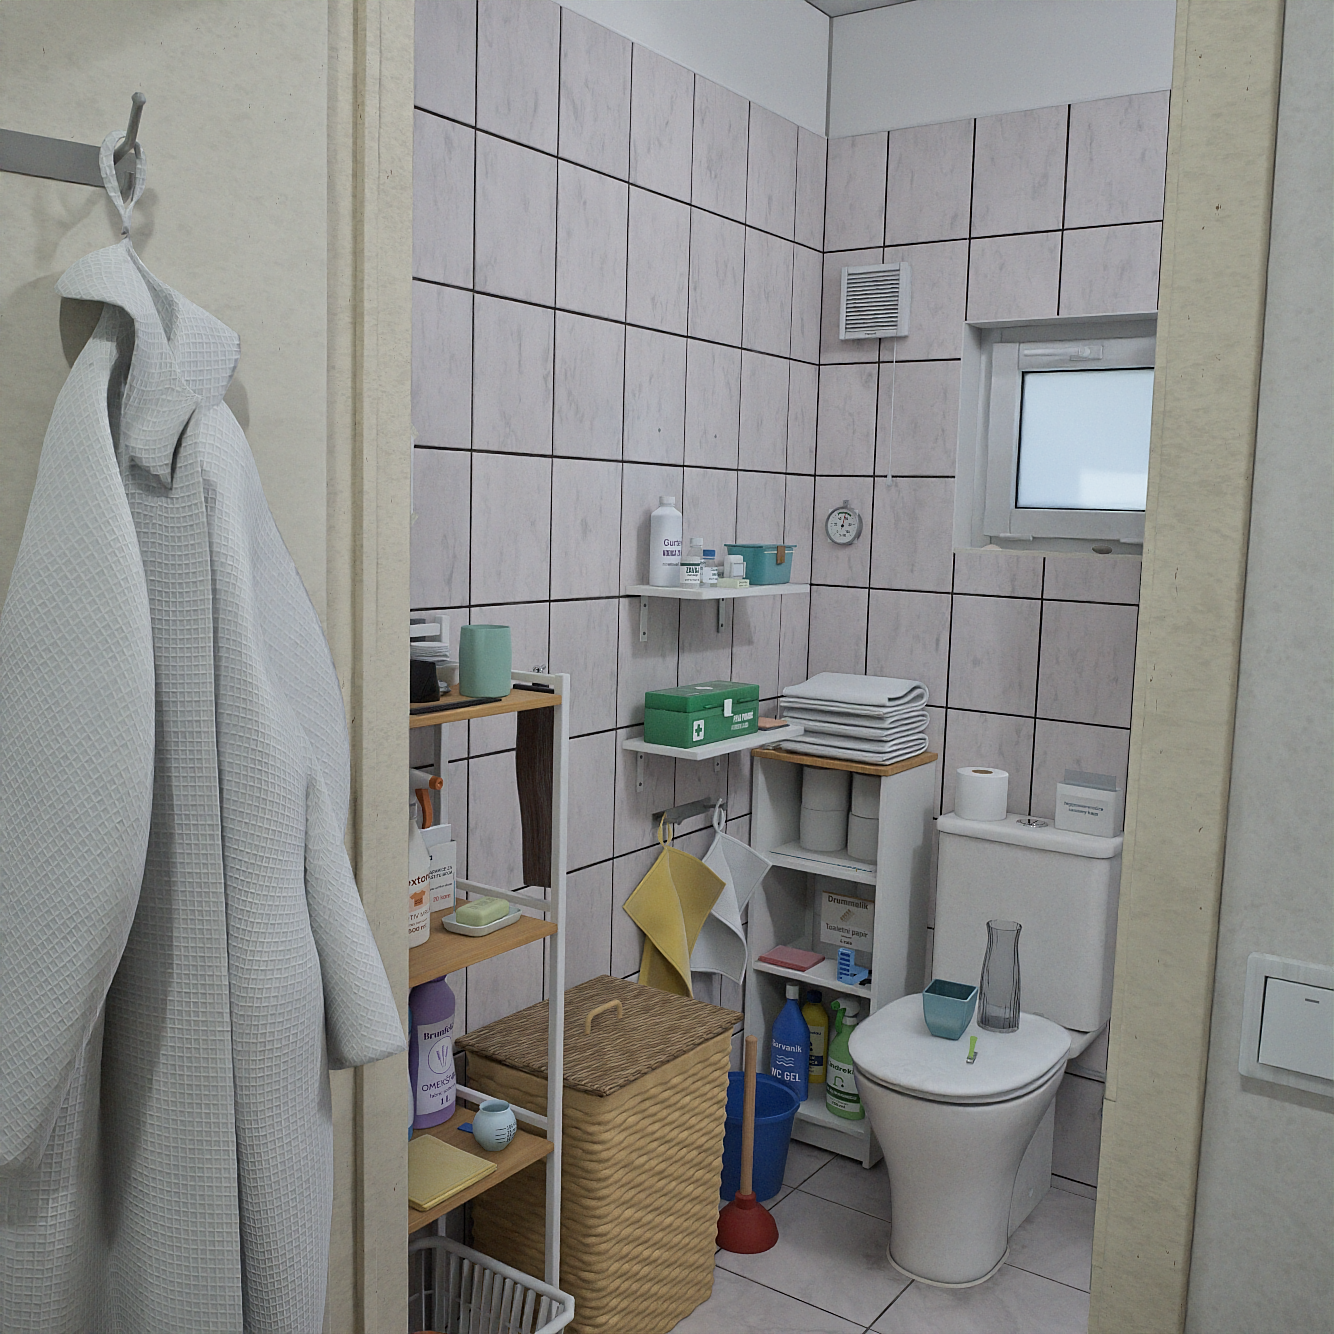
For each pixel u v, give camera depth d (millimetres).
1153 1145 872
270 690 1088
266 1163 1086
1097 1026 2657
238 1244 1060
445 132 2051
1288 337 799
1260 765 828
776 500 2966
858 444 3029
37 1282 1045
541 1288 2053
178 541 1047
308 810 1145
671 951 2631
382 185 1341
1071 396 2848
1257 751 828
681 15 2533
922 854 2958
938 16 2847
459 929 1934
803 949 3102
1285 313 799
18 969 988
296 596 1237
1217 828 834
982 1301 2413
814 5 2931
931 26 2858
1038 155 2740
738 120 2711
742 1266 2508
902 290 2893
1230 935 846
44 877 972
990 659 2886
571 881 2476
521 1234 2185
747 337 2810
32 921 981
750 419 2848
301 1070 1107
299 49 1191
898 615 3004
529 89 2196
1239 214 799
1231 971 847
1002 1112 2331
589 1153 2077
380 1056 1142
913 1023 2561
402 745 1433
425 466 2079
